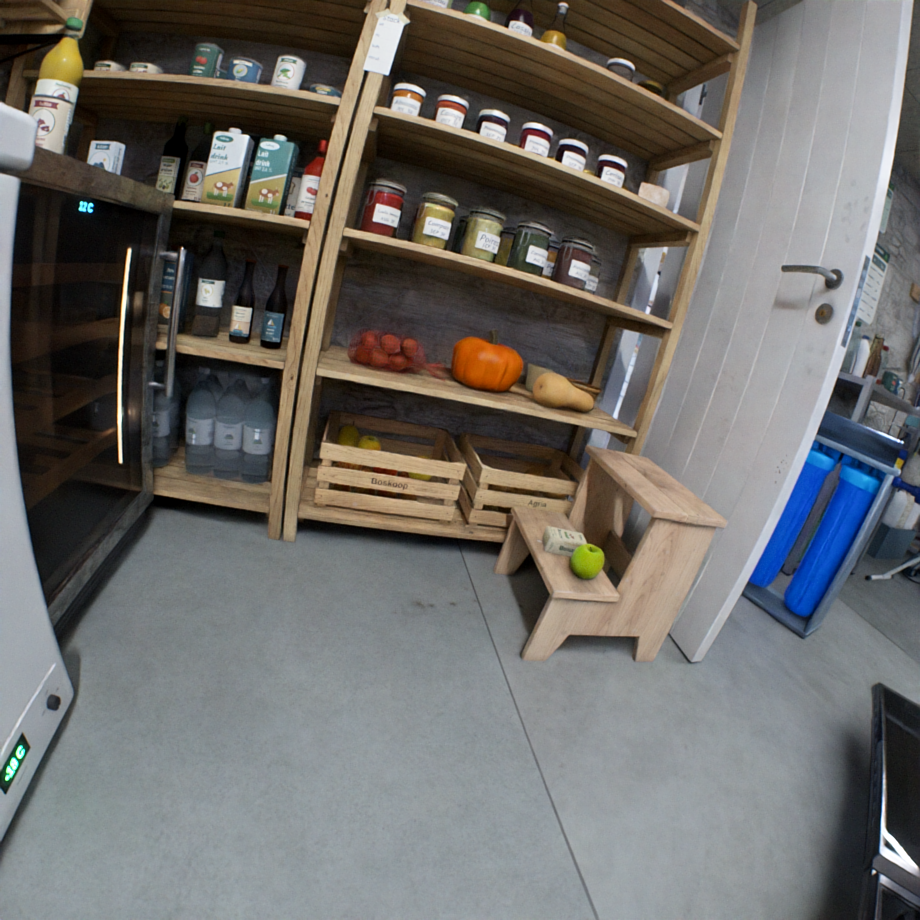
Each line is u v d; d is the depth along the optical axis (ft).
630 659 3.544
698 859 1.847
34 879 0.964
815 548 4.391
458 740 2.466
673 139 3.780
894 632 4.778
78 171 1.509
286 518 3.870
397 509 4.181
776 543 4.810
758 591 5.050
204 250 3.993
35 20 1.705
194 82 2.432
